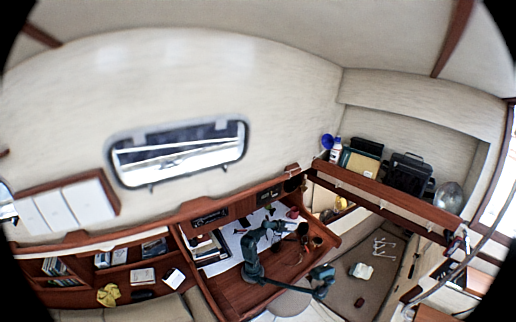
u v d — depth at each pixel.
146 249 0.797
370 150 0.748
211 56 0.338
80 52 0.137
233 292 0.670
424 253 0.542
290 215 1.298
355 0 0.139
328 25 0.256
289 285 0.549
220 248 0.971
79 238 0.230
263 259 0.917
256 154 0.614
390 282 0.735
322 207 1.300
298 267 0.839
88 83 0.183
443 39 0.110
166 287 0.593
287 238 1.095
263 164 0.672
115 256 0.656
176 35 0.261
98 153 0.259
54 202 0.147
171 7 0.167
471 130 0.234
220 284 0.715
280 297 0.744
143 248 0.808
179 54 0.290
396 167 0.557
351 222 1.288
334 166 0.829
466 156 0.319
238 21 0.268
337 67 0.666
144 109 0.301
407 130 0.611
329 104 0.773
